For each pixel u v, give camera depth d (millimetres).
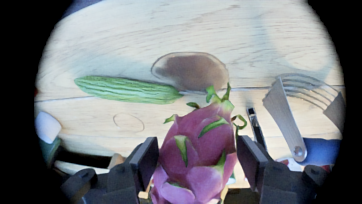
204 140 103
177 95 214
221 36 165
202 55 185
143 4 145
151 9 149
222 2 139
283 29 150
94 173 64
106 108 282
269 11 139
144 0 142
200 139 104
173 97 211
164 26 162
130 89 199
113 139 378
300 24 142
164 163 104
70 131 377
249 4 137
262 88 217
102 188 61
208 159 98
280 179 56
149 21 158
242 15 146
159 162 106
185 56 187
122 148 415
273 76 198
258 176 73
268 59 180
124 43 180
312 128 277
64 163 433
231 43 170
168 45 179
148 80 222
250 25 152
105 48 186
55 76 228
